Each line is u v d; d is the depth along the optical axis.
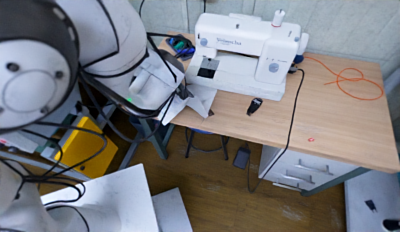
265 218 1.309
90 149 1.014
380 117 0.823
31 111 0.150
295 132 0.796
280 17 0.670
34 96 0.143
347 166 0.852
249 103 0.873
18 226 0.304
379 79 0.927
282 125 0.814
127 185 0.694
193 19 1.071
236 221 1.304
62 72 0.155
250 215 1.320
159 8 1.069
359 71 0.950
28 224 0.314
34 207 0.341
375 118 0.821
